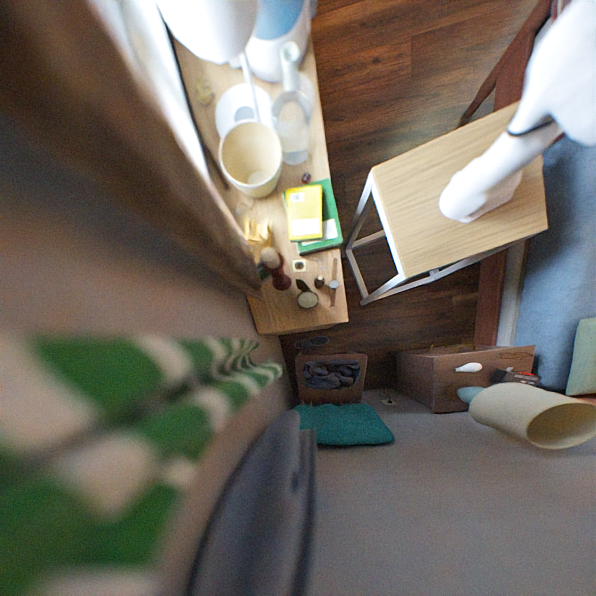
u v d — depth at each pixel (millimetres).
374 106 1077
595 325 792
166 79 215
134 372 140
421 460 734
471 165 579
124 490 122
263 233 696
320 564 444
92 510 107
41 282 177
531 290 943
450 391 995
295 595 267
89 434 132
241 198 702
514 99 847
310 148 643
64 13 147
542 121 424
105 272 239
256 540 290
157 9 468
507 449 729
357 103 1077
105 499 112
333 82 1055
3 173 167
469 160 635
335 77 1048
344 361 1088
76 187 225
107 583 107
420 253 733
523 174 639
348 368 1129
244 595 232
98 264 232
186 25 393
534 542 430
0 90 129
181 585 254
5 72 113
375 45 1000
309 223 670
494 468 649
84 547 113
